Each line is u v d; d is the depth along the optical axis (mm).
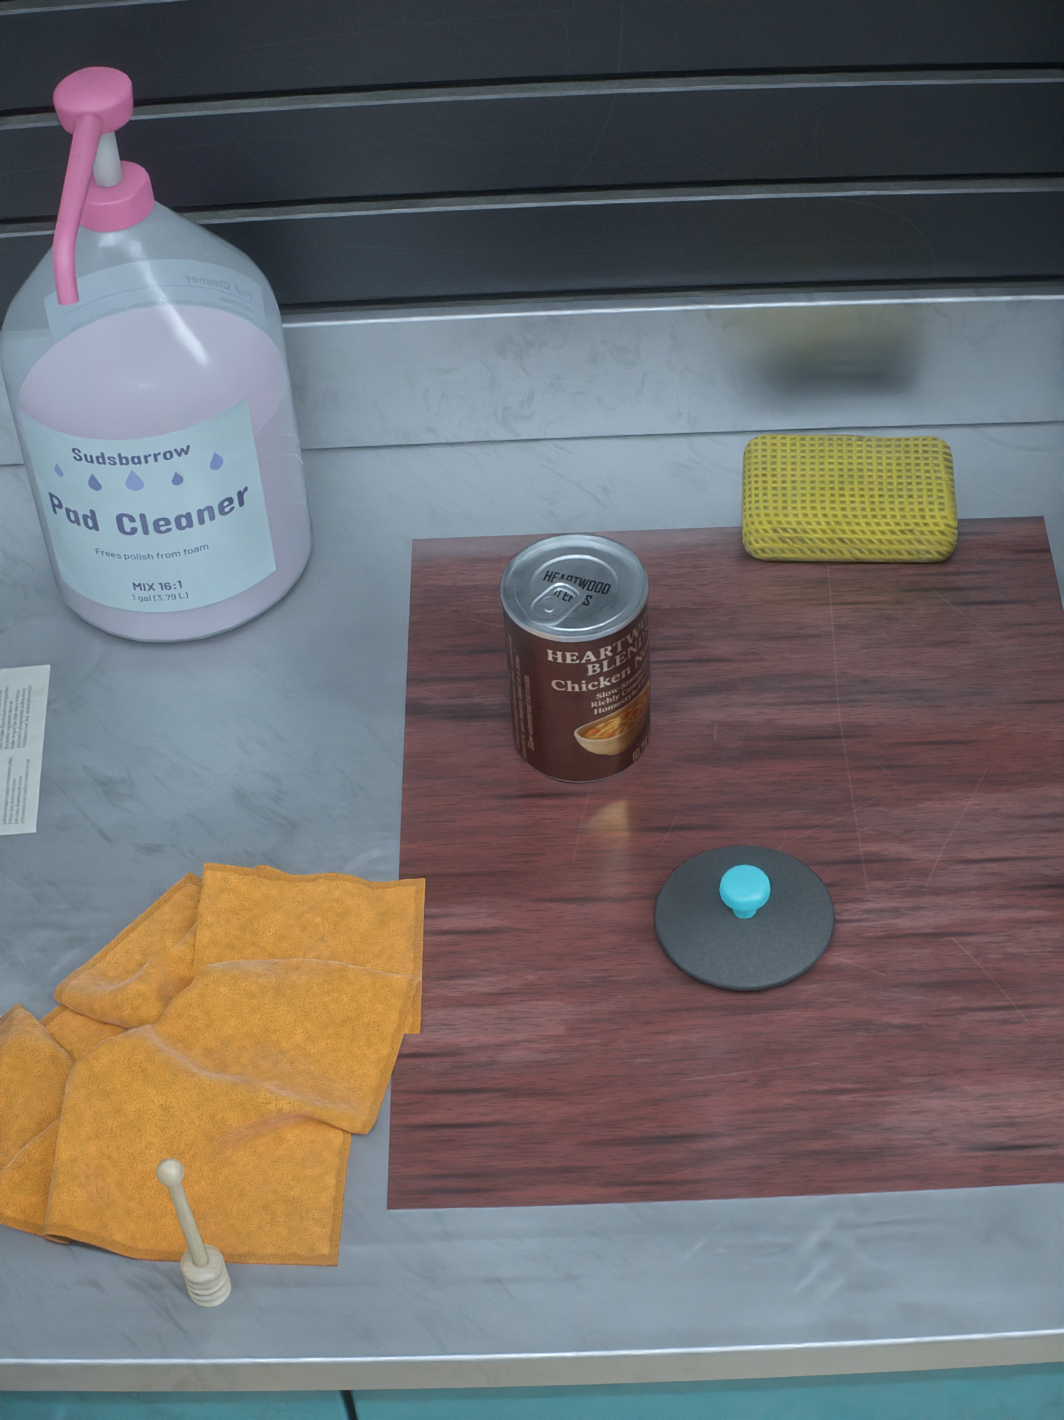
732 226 1432
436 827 1325
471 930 1277
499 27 1331
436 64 1349
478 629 1423
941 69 1366
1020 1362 1123
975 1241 1139
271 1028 1218
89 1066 1175
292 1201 1169
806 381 1499
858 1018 1228
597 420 1521
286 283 1460
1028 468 1496
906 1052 1212
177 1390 1135
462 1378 1125
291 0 1316
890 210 1424
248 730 1381
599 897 1288
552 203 1421
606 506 1490
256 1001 1219
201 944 1259
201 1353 1119
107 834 1334
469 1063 1221
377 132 1382
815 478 1440
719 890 1245
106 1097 1175
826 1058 1213
